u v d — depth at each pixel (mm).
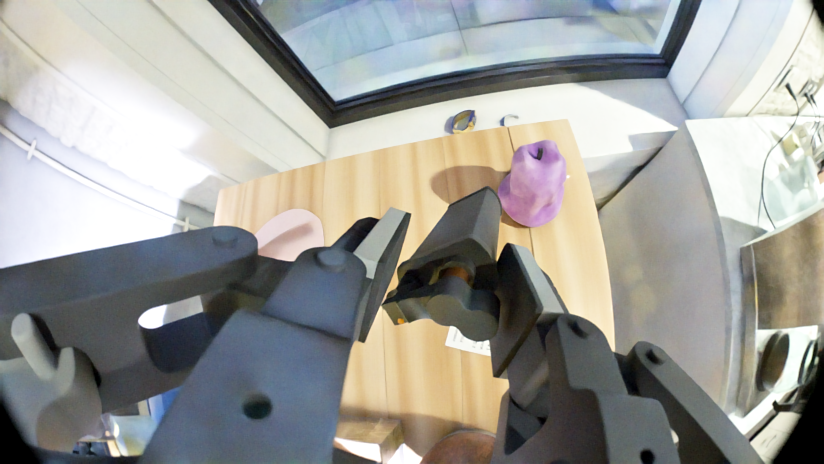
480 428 290
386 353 367
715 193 366
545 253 350
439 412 315
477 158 427
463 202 142
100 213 515
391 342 371
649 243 700
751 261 246
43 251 277
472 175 420
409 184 447
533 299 51
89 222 468
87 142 416
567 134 393
